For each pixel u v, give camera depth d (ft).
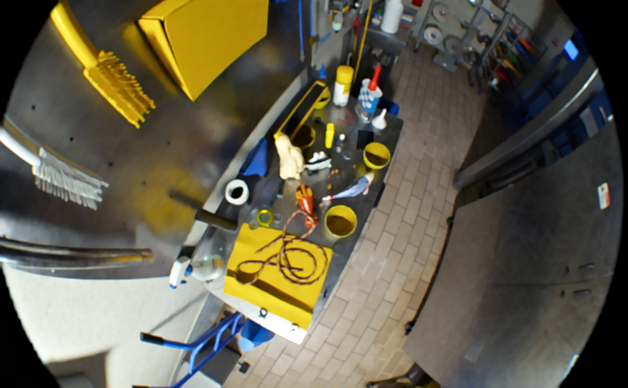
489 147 5.813
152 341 1.034
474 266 2.908
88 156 0.546
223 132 1.646
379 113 2.716
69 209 0.477
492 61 5.228
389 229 5.000
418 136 5.848
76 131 0.418
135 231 1.068
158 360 1.859
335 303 4.476
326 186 2.389
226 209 2.296
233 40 0.980
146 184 1.056
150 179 1.077
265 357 4.004
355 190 2.166
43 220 0.280
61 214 0.418
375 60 5.690
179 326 2.409
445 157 5.630
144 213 1.118
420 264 4.691
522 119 5.325
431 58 7.373
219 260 1.998
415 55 7.341
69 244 0.484
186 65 0.781
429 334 3.016
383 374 3.736
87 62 0.261
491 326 1.649
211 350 3.408
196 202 1.721
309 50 2.221
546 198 1.501
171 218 1.445
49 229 0.325
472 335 1.920
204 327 3.549
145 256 1.049
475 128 6.063
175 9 0.443
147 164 1.003
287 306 1.967
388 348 4.012
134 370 1.192
